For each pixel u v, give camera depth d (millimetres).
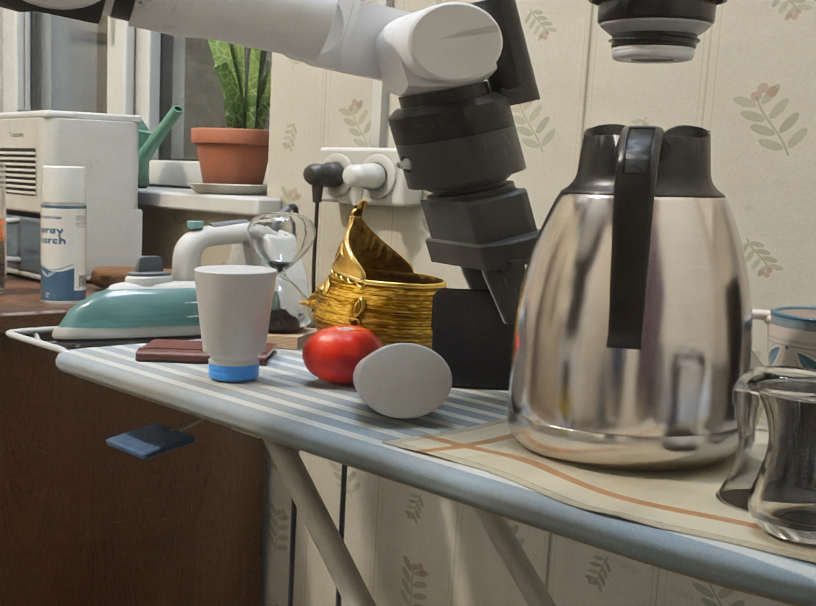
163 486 1440
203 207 1554
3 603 1328
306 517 895
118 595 1424
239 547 1531
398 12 859
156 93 1963
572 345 648
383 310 960
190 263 1180
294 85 1449
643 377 636
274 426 767
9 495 1311
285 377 927
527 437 681
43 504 1339
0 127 1641
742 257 665
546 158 1152
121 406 1383
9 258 1613
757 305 989
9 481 1308
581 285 646
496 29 781
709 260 641
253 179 1569
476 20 776
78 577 1384
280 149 1481
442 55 776
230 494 1507
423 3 1266
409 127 822
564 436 657
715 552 527
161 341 1030
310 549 1498
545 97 1147
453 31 774
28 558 1339
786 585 502
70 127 1541
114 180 1591
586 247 647
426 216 894
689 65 1021
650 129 622
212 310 875
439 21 770
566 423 655
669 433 642
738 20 982
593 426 647
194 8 760
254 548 1547
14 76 2288
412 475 666
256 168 1566
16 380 1293
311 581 1502
